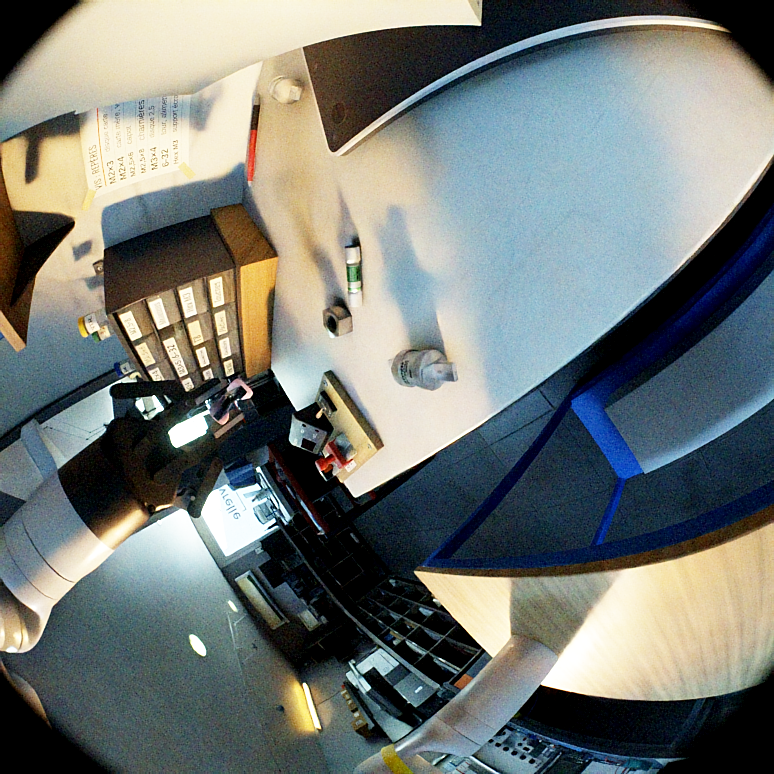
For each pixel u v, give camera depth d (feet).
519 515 4.745
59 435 3.731
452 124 0.420
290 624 11.353
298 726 4.319
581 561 0.666
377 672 5.684
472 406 0.701
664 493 2.488
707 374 1.373
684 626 0.317
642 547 0.499
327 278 0.959
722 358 1.232
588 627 0.628
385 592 11.369
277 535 12.221
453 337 0.661
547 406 3.601
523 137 0.347
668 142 0.184
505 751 2.042
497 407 0.642
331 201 0.776
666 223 0.251
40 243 0.560
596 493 3.360
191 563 8.393
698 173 0.172
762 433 1.278
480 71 0.288
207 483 0.714
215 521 12.928
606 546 0.631
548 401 3.563
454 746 0.504
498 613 1.042
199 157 0.940
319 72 0.476
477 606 1.166
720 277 1.218
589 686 0.685
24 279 0.480
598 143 0.267
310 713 5.799
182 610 5.115
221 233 1.167
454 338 0.660
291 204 0.946
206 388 0.757
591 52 0.172
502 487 2.019
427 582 1.507
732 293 1.158
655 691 0.347
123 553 4.233
